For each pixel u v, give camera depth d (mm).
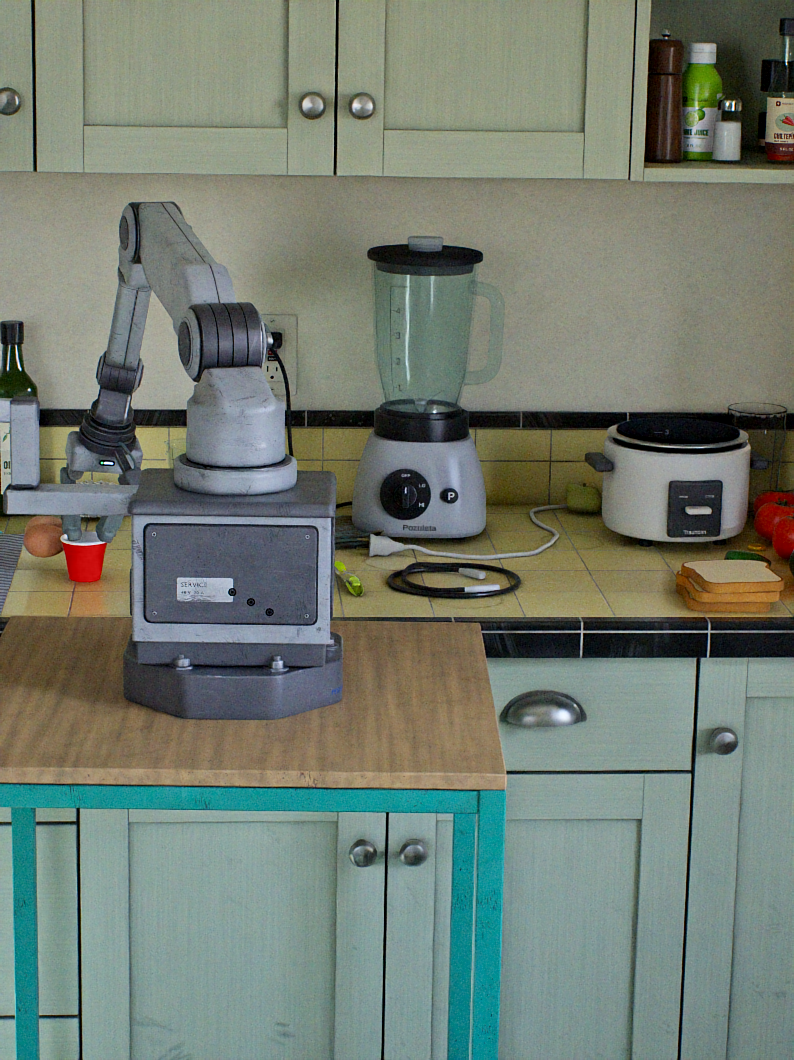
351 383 3545
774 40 3454
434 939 3090
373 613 2992
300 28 3093
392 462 3328
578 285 3535
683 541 3317
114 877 3034
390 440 3339
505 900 3085
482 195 3497
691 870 3084
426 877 3062
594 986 3119
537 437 3567
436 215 3498
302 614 2484
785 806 3082
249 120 3122
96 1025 3076
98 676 2623
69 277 3482
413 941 3080
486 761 2376
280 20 3097
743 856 3093
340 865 3051
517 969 3107
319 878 3061
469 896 2907
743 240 3537
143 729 2451
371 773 2339
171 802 2344
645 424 3449
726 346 3570
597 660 3014
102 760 2357
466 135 3138
